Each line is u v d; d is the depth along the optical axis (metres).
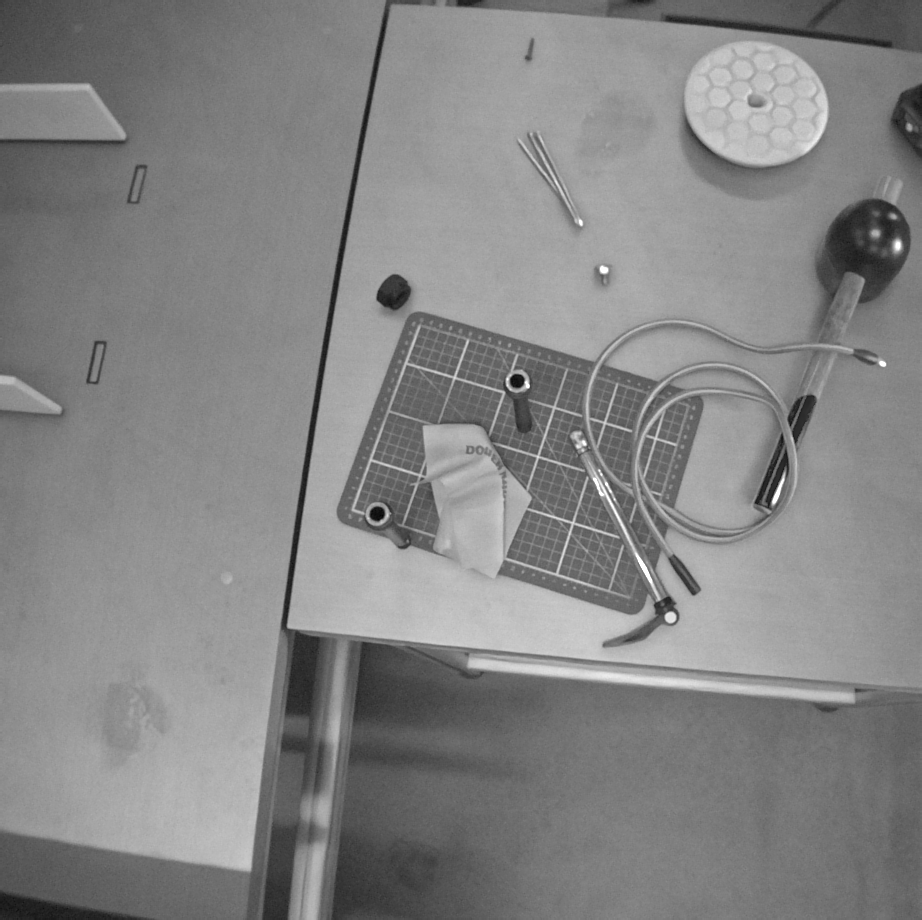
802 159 1.015
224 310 0.985
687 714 1.635
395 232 1.001
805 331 0.979
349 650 1.305
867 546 0.938
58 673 0.917
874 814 1.602
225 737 0.905
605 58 1.039
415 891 1.583
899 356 0.974
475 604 0.930
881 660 0.918
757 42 1.009
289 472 0.952
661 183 1.010
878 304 0.984
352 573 0.936
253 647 0.921
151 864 0.883
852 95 1.031
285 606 0.937
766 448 0.957
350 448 0.959
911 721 1.630
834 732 1.627
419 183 1.012
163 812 0.892
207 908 0.876
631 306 0.984
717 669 0.918
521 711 1.637
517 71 1.037
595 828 1.601
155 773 0.899
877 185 0.946
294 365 0.973
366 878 1.587
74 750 0.903
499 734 1.630
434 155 1.018
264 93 1.032
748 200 1.006
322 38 1.045
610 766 1.620
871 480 0.950
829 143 1.019
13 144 1.026
